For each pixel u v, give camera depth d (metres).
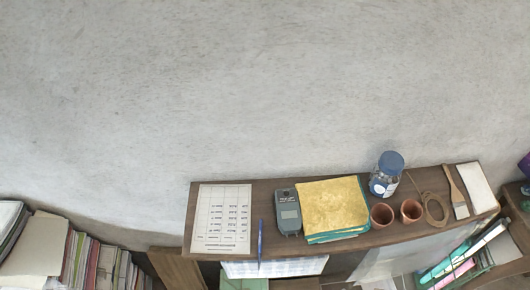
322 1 0.445
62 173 0.755
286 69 0.548
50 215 0.927
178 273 1.178
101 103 0.573
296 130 0.670
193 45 0.498
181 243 1.106
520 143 0.763
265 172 0.779
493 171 0.890
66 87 0.523
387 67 0.547
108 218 0.961
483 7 0.402
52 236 0.852
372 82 0.575
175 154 0.710
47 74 0.481
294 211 0.690
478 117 0.655
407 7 0.440
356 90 0.590
